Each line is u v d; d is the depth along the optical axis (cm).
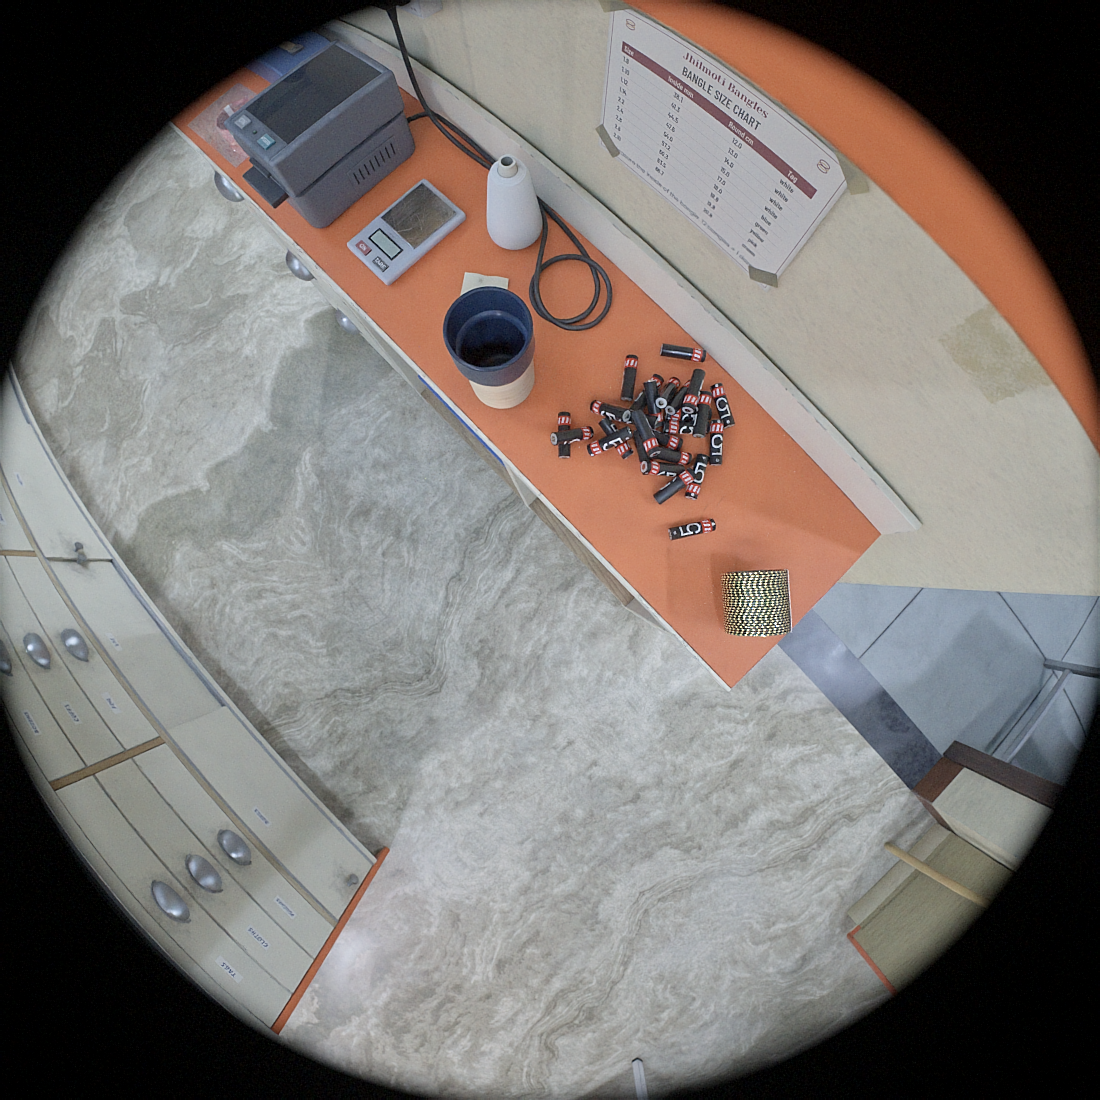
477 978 138.4
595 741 141.1
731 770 140.0
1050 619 139.9
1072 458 27.7
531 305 54.8
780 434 53.7
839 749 139.7
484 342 50.9
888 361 36.5
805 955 136.8
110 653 112.0
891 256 29.3
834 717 140.1
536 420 54.2
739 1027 135.9
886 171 8.5
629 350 54.4
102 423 148.0
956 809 120.1
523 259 55.1
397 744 142.0
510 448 54.2
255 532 145.4
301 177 46.9
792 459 53.6
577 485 53.9
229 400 147.3
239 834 103.2
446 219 53.8
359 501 145.2
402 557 144.3
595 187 48.4
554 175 49.4
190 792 100.9
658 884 138.9
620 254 52.3
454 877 140.0
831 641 141.1
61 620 102.7
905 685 140.1
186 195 151.2
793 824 138.9
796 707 140.5
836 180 27.8
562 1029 137.1
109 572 132.0
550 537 143.8
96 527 137.6
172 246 150.3
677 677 141.5
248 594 144.6
